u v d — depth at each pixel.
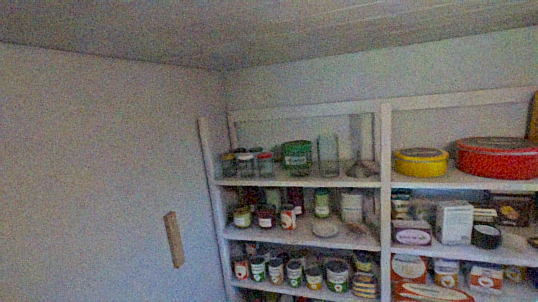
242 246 1.563
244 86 1.359
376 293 1.105
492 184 0.851
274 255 1.485
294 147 1.181
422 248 0.985
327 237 1.123
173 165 0.983
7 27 0.435
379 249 1.024
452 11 0.619
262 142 1.407
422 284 1.090
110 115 0.732
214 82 1.294
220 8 0.436
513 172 0.856
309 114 1.259
